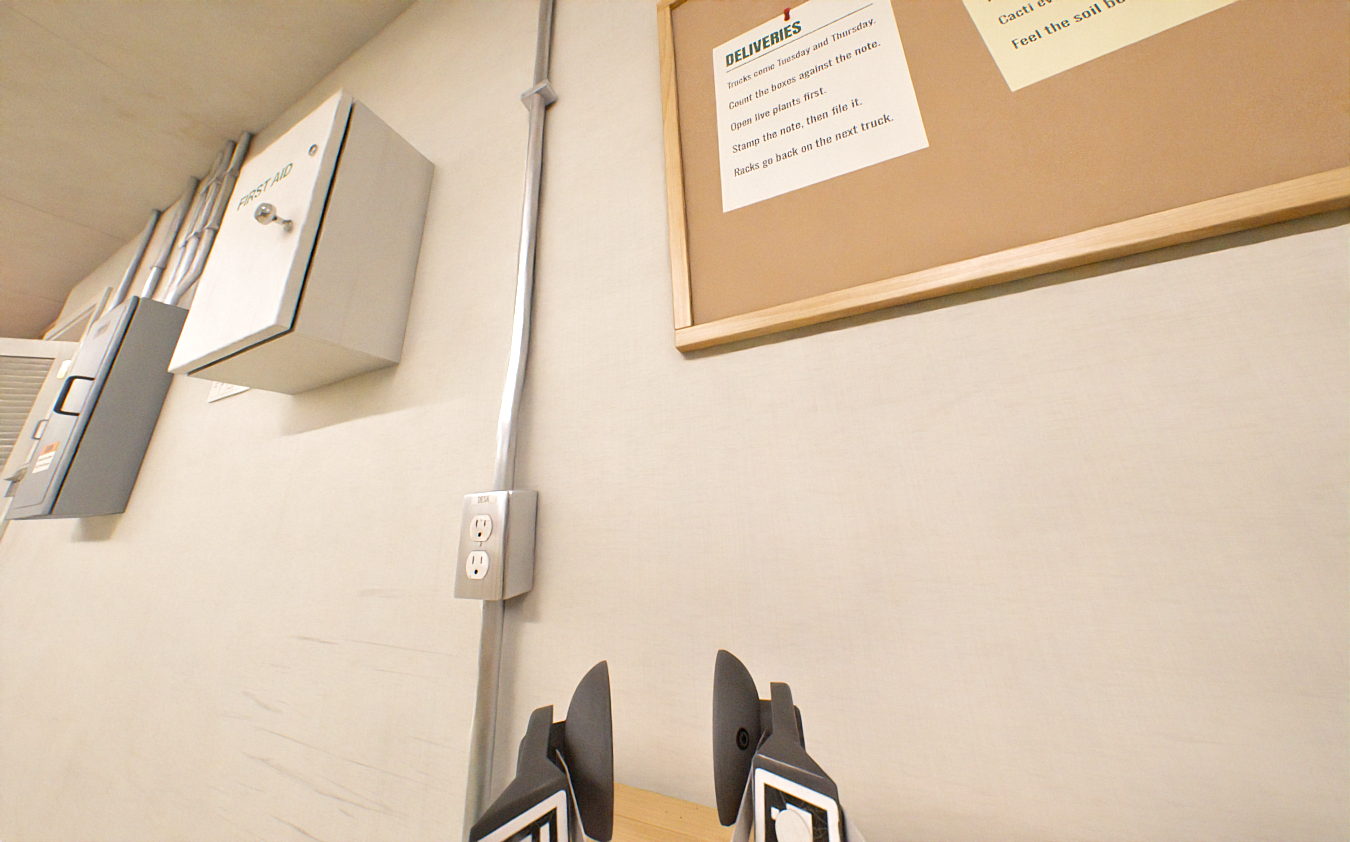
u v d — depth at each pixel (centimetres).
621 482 37.4
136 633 71.4
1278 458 21.0
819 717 26.4
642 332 41.0
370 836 39.0
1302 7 24.5
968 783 22.7
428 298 59.7
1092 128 27.6
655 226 44.1
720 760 8.7
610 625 34.2
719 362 36.4
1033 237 27.4
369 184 57.8
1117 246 24.8
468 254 58.2
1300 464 20.7
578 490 39.3
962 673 24.0
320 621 50.7
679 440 36.0
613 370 41.3
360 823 39.9
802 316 32.2
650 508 35.5
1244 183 23.6
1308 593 19.5
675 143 43.5
